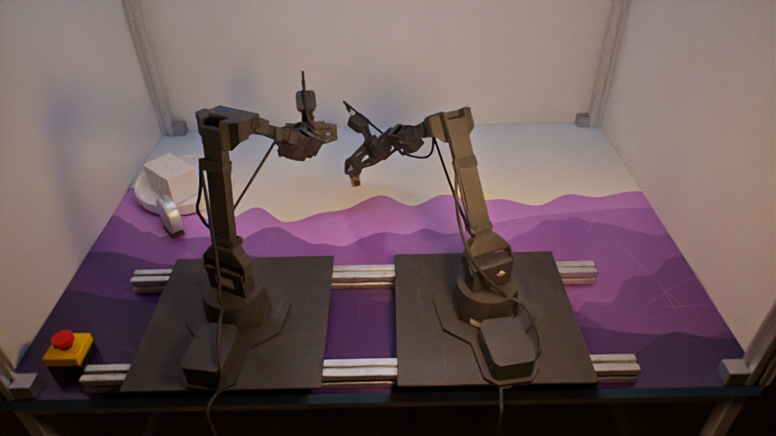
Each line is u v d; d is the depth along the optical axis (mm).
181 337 1174
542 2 1732
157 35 1780
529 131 1936
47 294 1290
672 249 1438
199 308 1226
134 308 1307
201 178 1032
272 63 1840
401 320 1201
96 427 1879
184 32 1775
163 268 1414
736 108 1189
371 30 1778
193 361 1057
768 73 1087
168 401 1123
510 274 1159
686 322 1245
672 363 1158
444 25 1771
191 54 1819
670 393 1125
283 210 1599
